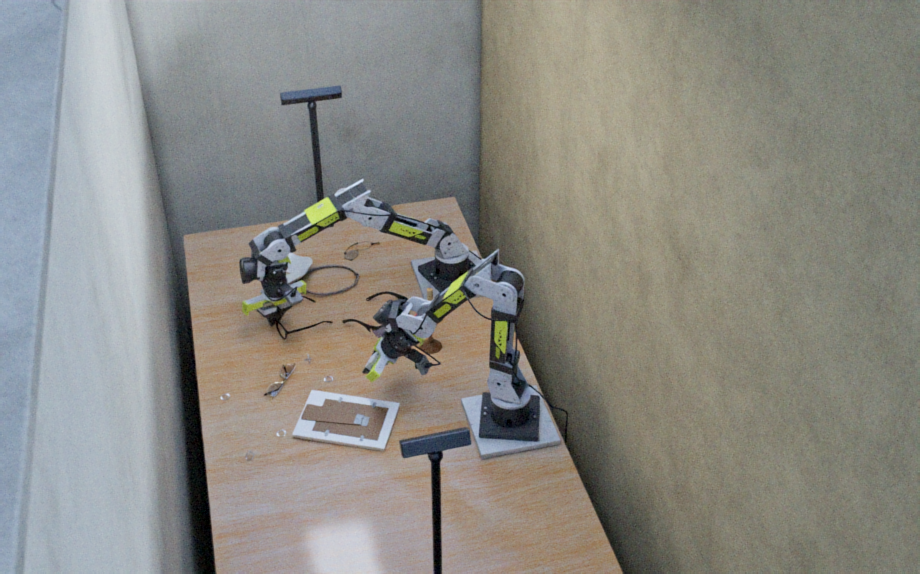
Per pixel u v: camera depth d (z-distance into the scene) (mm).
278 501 2530
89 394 1439
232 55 3307
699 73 1941
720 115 1884
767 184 1754
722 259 1958
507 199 3427
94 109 1978
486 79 3470
